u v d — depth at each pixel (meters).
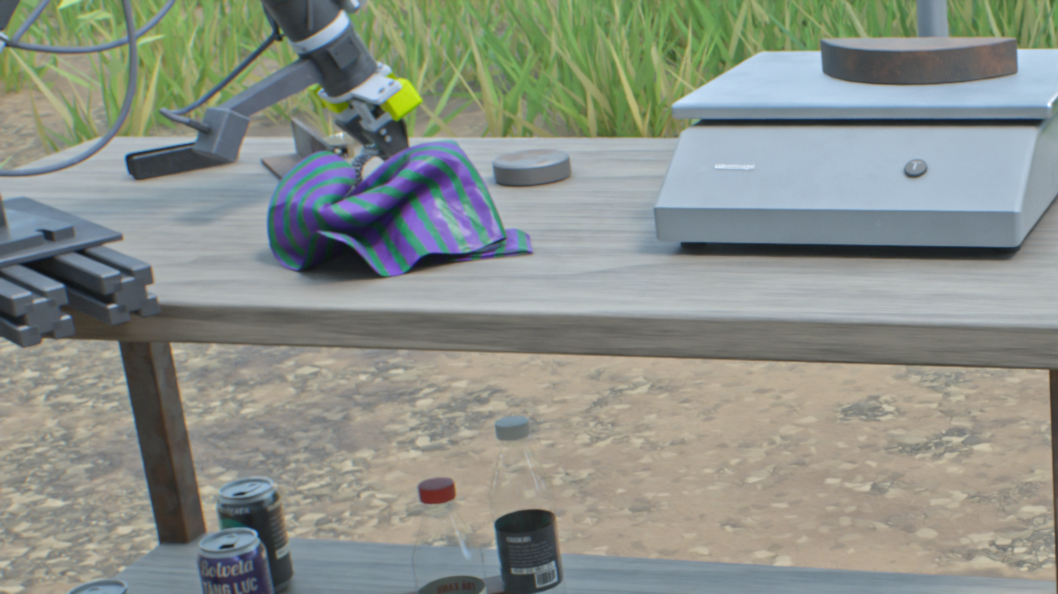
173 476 2.317
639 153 2.003
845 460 3.146
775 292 1.535
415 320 1.553
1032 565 2.747
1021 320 1.437
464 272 1.635
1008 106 1.620
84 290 1.585
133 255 1.744
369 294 1.591
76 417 3.538
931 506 2.957
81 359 3.850
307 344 1.585
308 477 3.206
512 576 2.026
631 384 3.537
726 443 3.243
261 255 1.720
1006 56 1.713
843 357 1.474
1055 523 1.497
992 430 3.231
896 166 1.614
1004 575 2.723
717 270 1.600
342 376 3.667
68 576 2.894
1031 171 1.593
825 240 1.608
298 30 1.823
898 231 1.590
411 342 1.561
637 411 3.407
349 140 2.108
